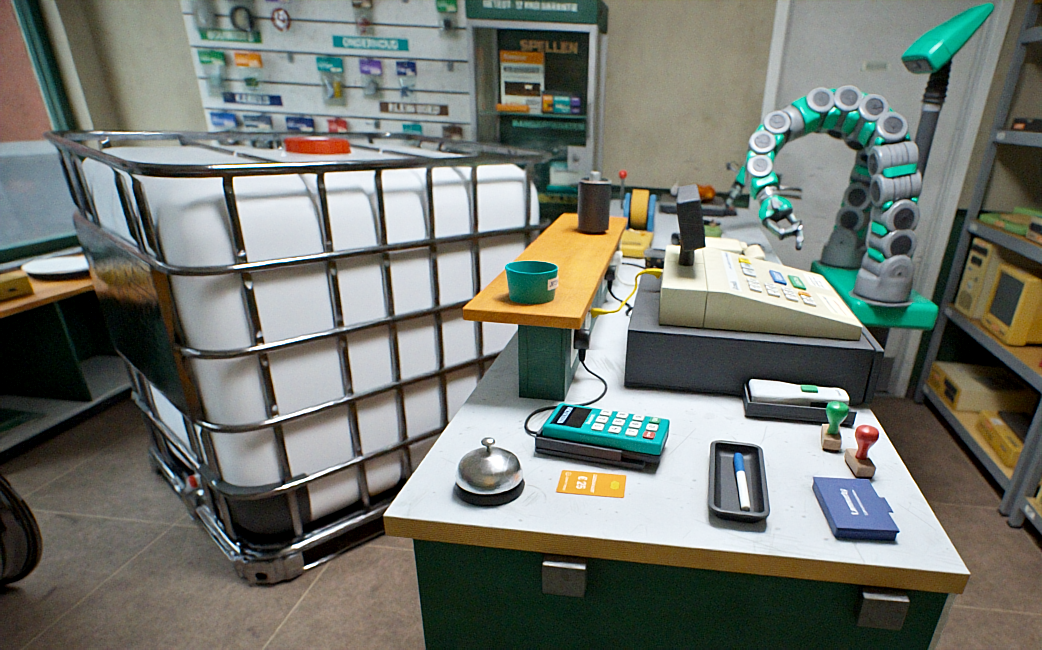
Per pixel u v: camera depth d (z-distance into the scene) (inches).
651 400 41.48
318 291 67.98
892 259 71.65
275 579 74.50
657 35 110.56
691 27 109.55
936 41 69.17
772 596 29.05
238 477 70.21
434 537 29.20
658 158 119.33
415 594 75.31
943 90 72.94
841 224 87.47
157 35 118.28
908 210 69.81
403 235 73.54
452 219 77.31
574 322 37.44
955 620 75.93
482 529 28.72
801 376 41.50
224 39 116.17
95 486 91.39
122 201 61.31
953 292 121.81
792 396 39.49
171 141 126.52
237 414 66.83
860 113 69.85
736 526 29.57
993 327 106.03
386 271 72.23
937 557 28.21
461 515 29.24
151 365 71.91
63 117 118.61
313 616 71.30
